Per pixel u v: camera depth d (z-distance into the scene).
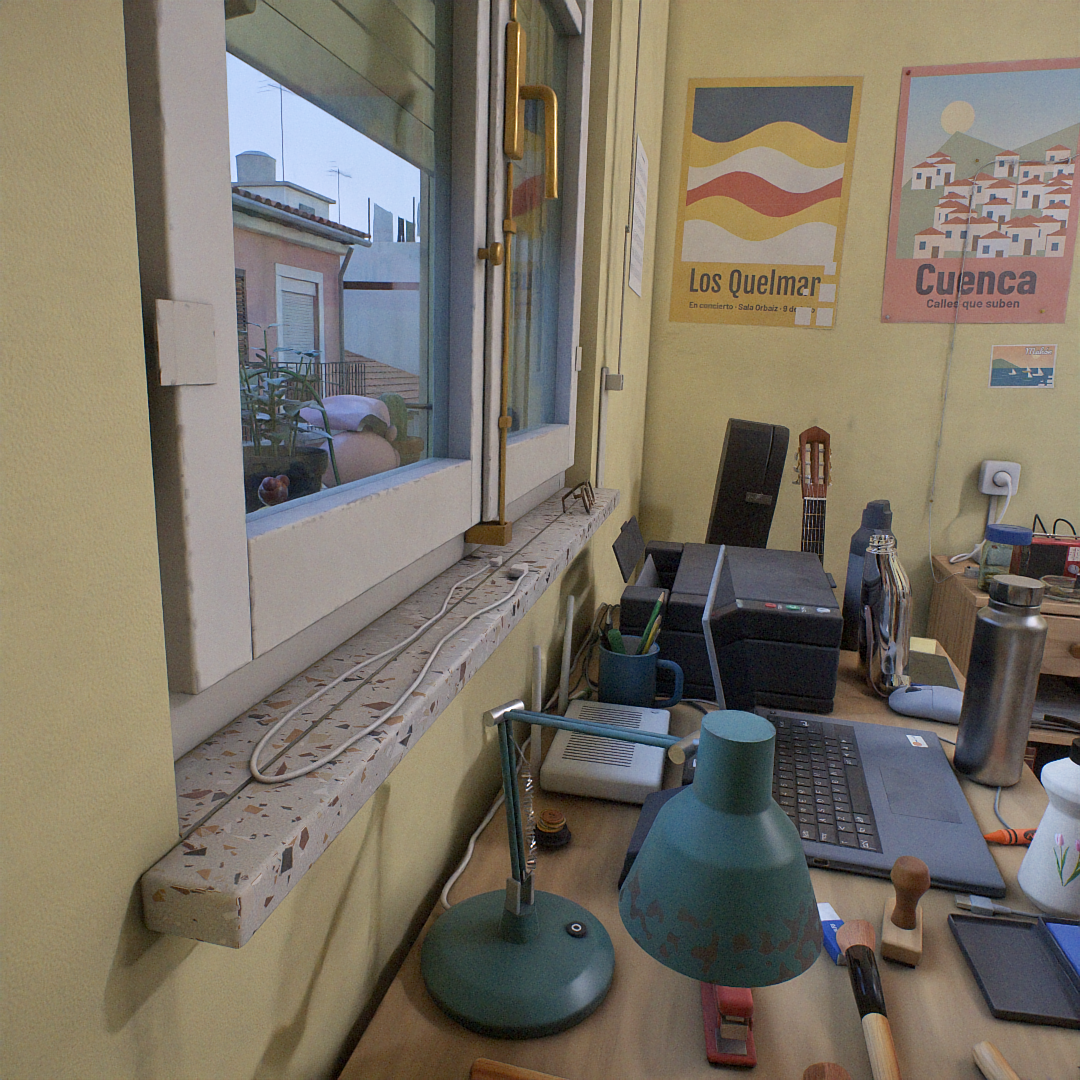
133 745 0.338
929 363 2.028
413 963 0.628
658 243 2.116
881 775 0.913
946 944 0.668
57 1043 0.309
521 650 1.014
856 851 0.767
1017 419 2.009
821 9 1.923
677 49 2.011
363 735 0.477
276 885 0.365
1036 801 0.898
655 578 1.410
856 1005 0.600
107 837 0.327
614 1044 0.559
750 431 1.875
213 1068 0.415
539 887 0.724
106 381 0.307
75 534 0.299
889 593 1.173
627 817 0.841
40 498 0.282
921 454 2.076
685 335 2.148
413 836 0.683
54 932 0.304
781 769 0.917
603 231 1.343
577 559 1.356
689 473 2.219
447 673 0.582
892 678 1.158
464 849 0.837
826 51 1.939
